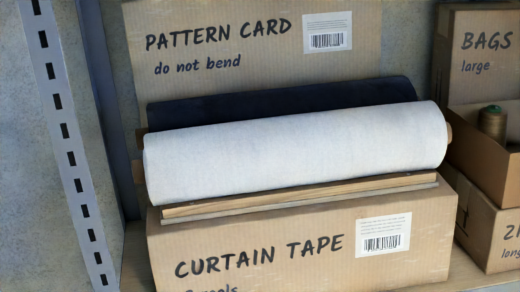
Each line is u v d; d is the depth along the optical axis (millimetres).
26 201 1164
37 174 1137
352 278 907
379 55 1002
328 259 878
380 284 923
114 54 1036
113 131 1079
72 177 697
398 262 903
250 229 828
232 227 822
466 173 979
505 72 1024
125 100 1088
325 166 815
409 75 1158
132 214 1183
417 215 860
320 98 905
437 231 882
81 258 1262
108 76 1020
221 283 872
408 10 1082
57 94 637
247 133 798
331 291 915
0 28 969
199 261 844
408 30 1105
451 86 1026
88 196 714
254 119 829
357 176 855
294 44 968
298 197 846
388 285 927
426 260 910
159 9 897
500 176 868
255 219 828
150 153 779
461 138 975
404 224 865
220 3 909
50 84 630
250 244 841
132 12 892
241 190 825
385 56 1127
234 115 890
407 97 918
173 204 830
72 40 1007
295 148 798
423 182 868
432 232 882
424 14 1091
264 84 998
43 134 1094
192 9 907
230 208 836
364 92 914
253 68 979
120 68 1053
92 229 741
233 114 891
